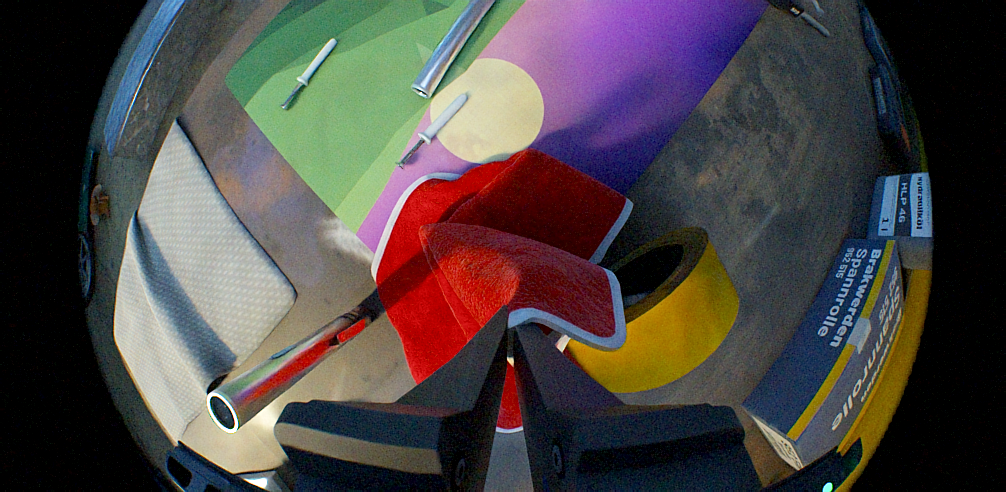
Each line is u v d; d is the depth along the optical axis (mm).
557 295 124
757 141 231
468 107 220
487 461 88
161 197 212
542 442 72
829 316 204
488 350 92
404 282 217
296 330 220
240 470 218
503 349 103
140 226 210
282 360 116
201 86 214
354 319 193
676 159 228
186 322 205
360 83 218
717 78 226
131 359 209
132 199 1037
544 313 109
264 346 219
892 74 201
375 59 218
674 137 228
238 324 217
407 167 219
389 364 223
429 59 207
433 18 219
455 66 220
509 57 221
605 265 227
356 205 219
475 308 143
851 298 189
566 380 77
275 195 219
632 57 224
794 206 233
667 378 142
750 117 230
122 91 711
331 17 216
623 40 224
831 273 231
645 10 224
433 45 219
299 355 127
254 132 217
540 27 221
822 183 234
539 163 201
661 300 138
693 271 139
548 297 120
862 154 238
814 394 168
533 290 121
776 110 231
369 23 217
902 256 173
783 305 233
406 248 218
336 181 218
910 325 166
